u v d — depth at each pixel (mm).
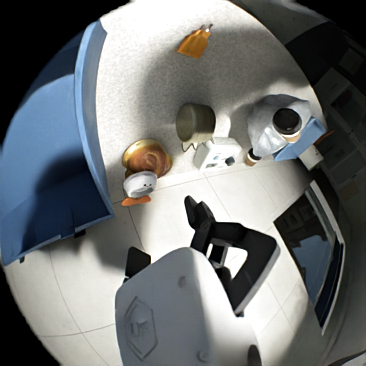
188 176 480
